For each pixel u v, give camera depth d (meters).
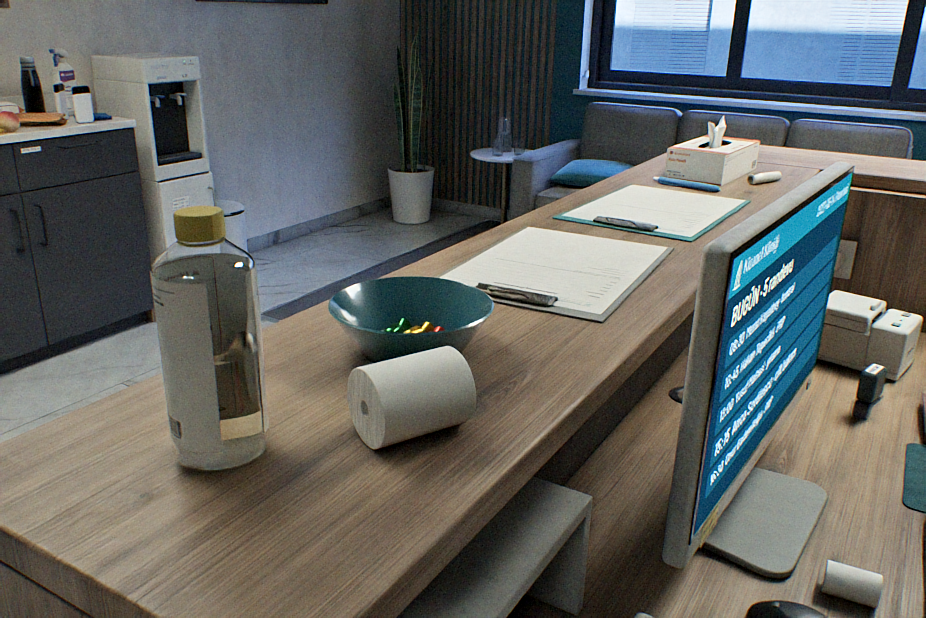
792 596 0.904
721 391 0.765
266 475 0.558
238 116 4.343
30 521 0.503
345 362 0.736
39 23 3.318
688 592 0.907
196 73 3.573
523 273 0.982
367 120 5.309
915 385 1.428
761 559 0.946
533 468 0.611
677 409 1.324
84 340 3.345
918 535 1.015
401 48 5.440
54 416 2.759
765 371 0.913
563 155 4.510
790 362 1.029
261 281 4.138
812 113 4.241
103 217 3.239
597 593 0.903
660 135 4.378
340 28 4.902
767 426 0.997
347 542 0.490
